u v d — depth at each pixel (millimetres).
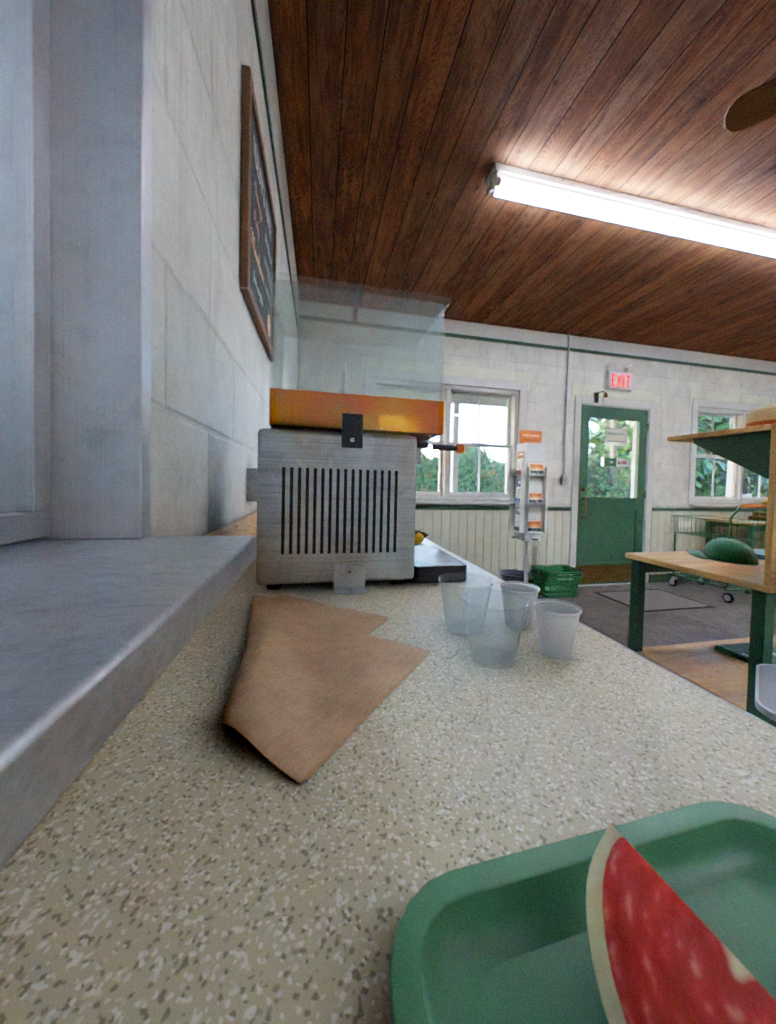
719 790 247
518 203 2134
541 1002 140
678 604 3499
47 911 170
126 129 413
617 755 277
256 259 1099
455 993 140
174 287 523
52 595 222
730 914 170
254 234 1060
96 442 416
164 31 477
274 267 1476
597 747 285
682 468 4372
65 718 118
